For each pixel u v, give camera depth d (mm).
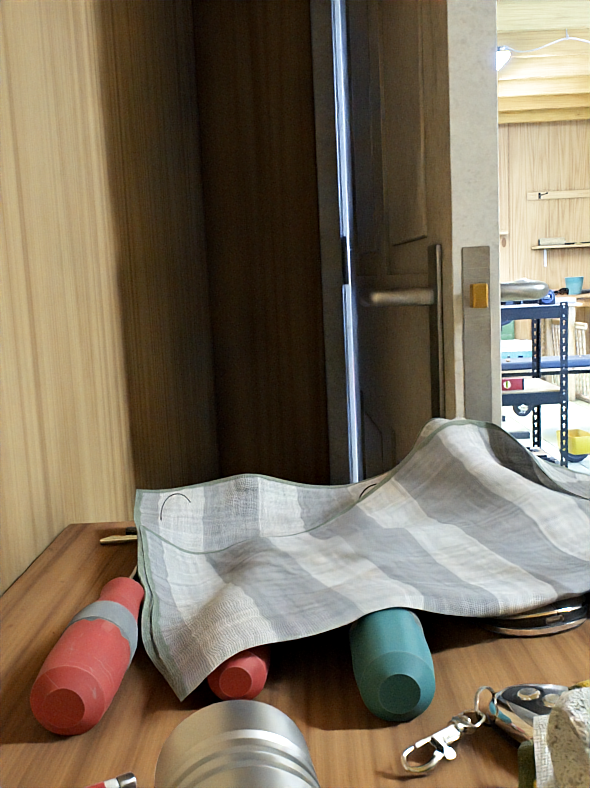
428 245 807
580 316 8441
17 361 497
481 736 289
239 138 1529
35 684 300
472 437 511
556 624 367
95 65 731
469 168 670
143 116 955
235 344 1583
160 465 960
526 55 5271
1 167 485
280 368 1589
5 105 497
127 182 847
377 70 1053
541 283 742
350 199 1476
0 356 470
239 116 1523
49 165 580
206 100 1520
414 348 885
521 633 364
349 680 334
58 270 590
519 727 275
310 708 314
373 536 428
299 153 1532
